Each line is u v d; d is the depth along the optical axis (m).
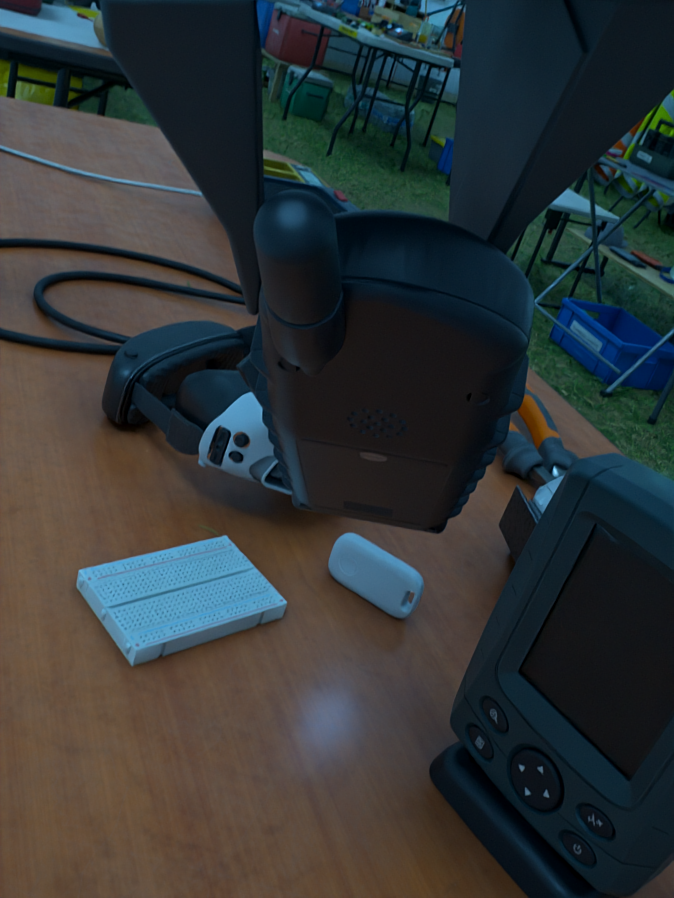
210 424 0.454
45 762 0.317
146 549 0.440
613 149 3.147
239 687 0.377
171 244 0.851
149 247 0.826
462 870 0.327
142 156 1.114
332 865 0.313
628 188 4.092
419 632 0.444
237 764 0.341
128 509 0.464
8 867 0.278
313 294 0.134
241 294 0.783
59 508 0.448
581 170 0.157
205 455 0.463
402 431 0.197
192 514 0.477
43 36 1.730
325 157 5.299
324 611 0.437
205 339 0.566
